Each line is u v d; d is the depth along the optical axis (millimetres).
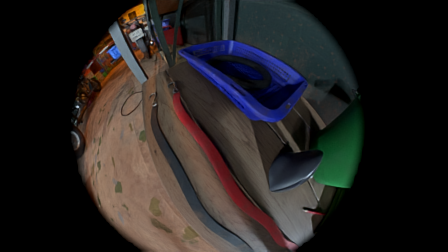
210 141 161
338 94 102
